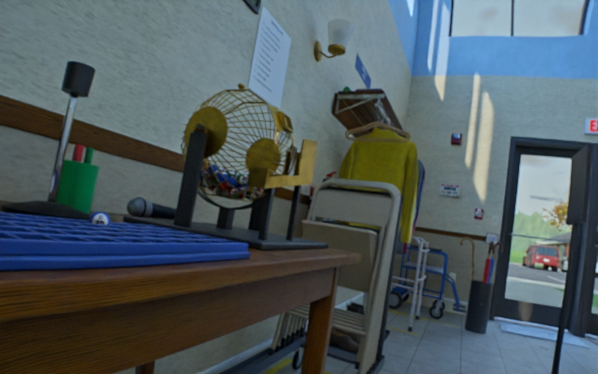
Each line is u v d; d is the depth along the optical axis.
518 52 4.223
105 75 0.878
